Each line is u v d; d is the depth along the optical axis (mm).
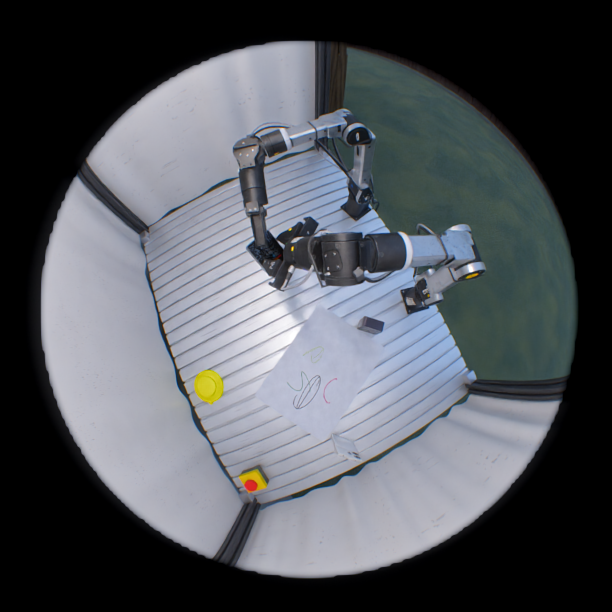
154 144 531
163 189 740
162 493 336
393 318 751
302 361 725
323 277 344
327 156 909
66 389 237
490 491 226
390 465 578
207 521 389
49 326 230
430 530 236
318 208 860
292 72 503
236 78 455
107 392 379
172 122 501
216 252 812
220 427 680
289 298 780
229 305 768
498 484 226
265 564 266
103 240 549
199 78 371
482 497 228
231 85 476
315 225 427
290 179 884
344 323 749
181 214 861
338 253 290
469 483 308
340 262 293
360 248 286
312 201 854
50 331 230
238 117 625
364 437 669
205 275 793
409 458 556
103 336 438
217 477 593
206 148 693
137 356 549
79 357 317
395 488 459
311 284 780
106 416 326
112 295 529
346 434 672
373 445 665
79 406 257
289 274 404
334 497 556
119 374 444
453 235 331
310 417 686
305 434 685
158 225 851
